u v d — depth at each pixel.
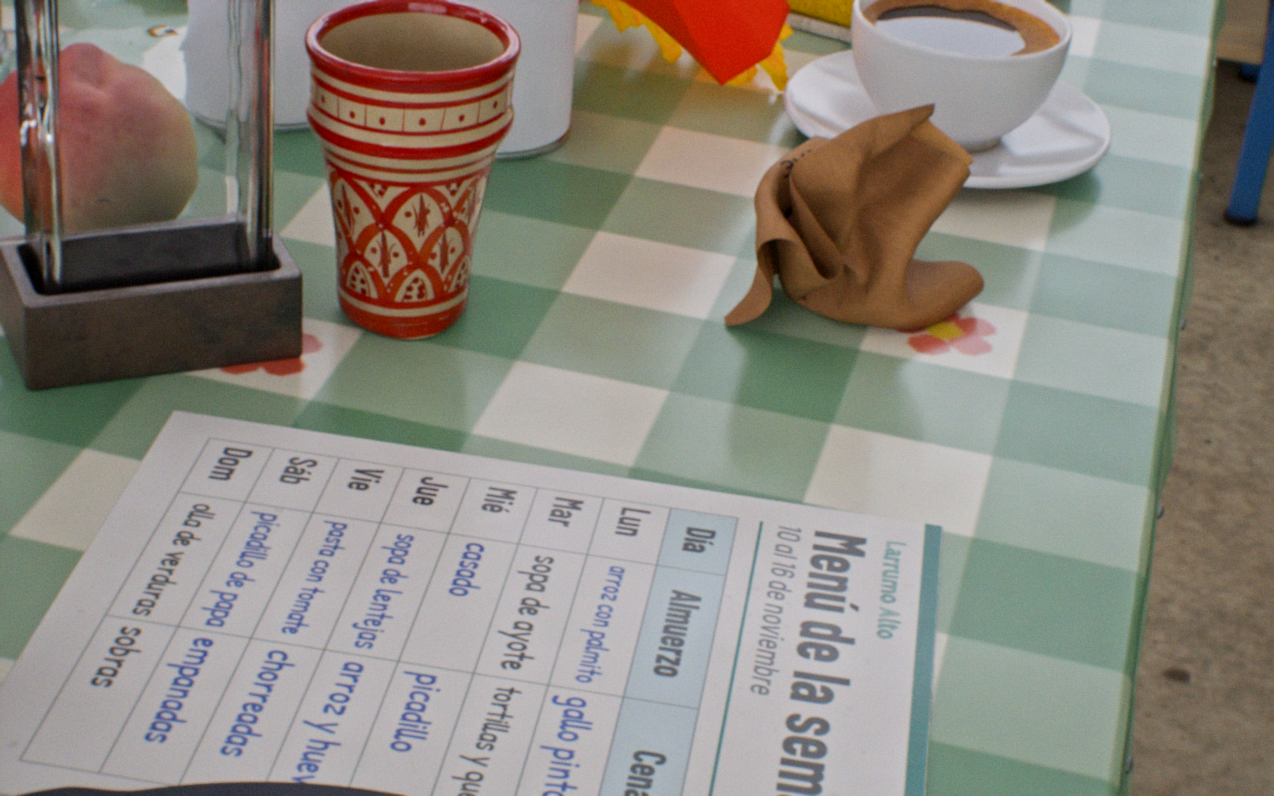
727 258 1.015
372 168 0.885
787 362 0.941
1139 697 2.033
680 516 0.837
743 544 0.825
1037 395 0.935
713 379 0.925
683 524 0.832
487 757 0.715
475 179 0.903
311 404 0.884
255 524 0.811
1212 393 2.503
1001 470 0.884
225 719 0.720
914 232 0.949
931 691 0.761
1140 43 1.273
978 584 0.818
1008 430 0.910
